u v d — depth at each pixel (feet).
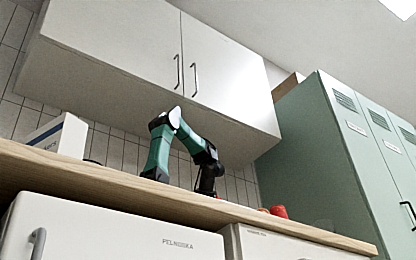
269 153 6.472
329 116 5.626
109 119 5.057
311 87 6.152
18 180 2.437
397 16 8.695
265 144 5.779
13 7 5.336
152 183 2.746
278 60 9.582
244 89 5.868
